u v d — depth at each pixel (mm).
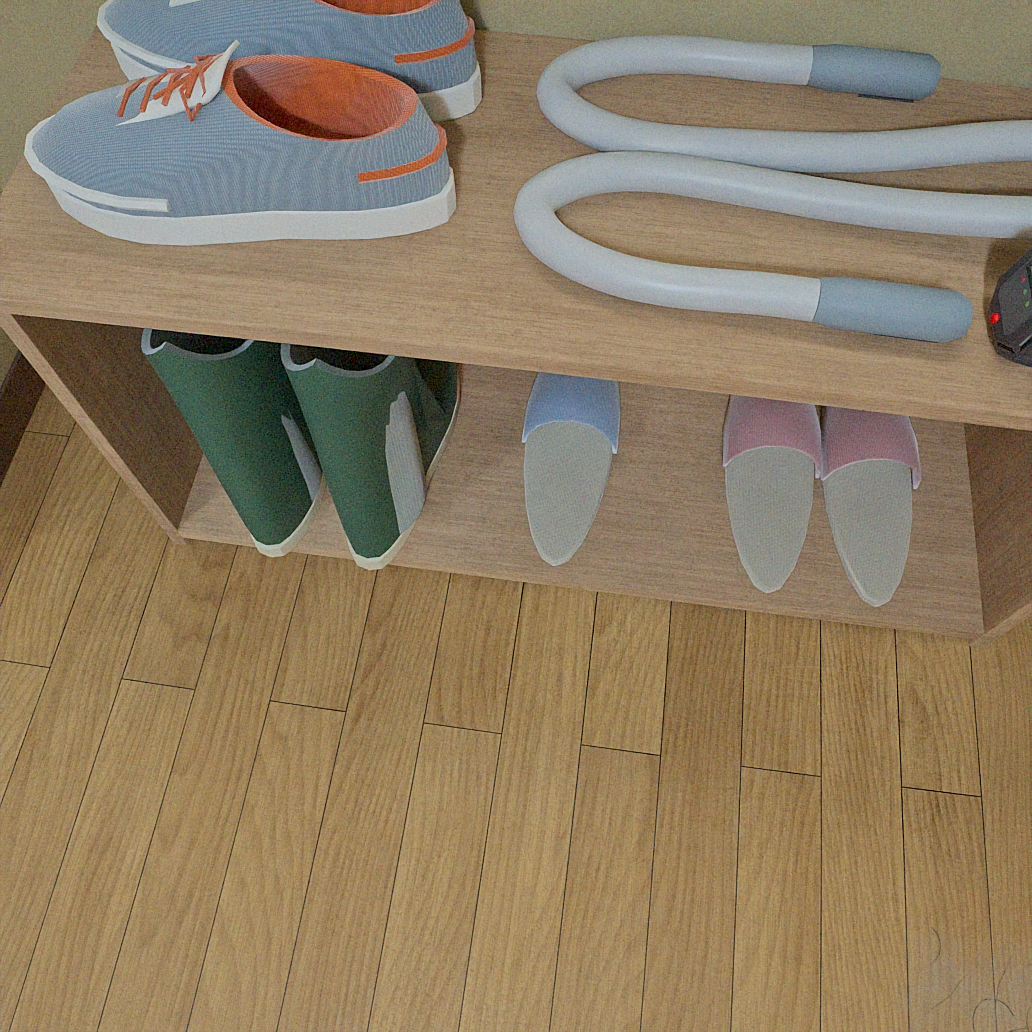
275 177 526
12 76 783
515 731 854
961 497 926
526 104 632
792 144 581
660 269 530
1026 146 565
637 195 592
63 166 537
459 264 565
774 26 650
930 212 549
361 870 798
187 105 502
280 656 886
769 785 831
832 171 592
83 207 558
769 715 861
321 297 553
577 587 893
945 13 621
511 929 776
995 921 778
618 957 767
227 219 553
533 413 920
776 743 849
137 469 808
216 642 892
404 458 784
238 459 739
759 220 583
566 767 839
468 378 990
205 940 771
